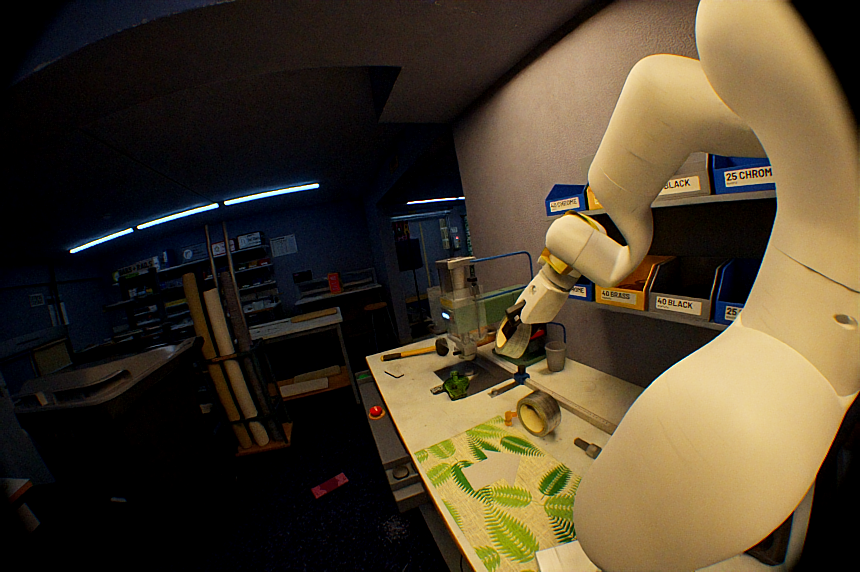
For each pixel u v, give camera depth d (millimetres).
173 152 1225
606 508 107
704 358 79
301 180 2678
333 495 1280
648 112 142
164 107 814
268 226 3770
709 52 59
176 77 451
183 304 3356
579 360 844
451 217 7332
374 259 4299
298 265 4003
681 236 441
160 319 1538
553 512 347
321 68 1001
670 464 71
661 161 164
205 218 2969
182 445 895
